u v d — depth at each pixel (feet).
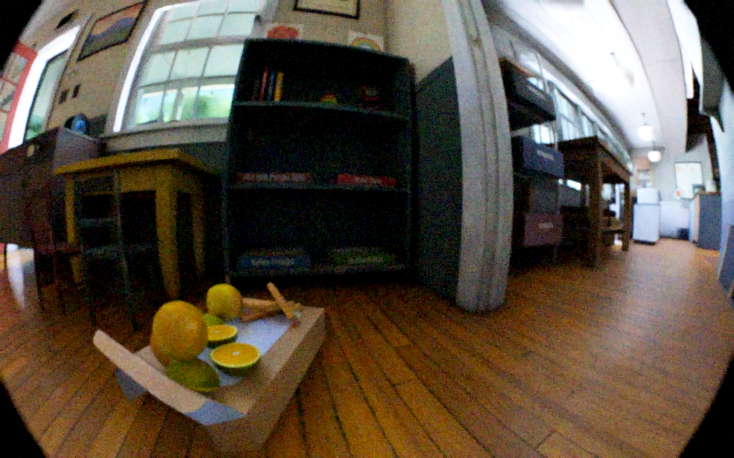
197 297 2.349
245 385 0.828
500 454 0.598
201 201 3.100
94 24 1.614
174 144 3.170
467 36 2.027
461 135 2.386
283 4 3.429
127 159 1.682
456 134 2.558
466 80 2.172
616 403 0.542
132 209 2.996
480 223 2.189
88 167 1.468
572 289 2.517
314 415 0.962
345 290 3.048
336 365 1.445
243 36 3.439
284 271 2.922
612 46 3.558
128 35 2.269
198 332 0.725
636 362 0.738
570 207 4.653
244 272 2.763
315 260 3.632
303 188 2.919
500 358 1.386
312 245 4.048
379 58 3.193
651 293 1.616
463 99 2.274
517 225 3.398
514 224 3.459
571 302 2.107
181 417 0.710
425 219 3.297
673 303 1.102
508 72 3.134
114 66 2.359
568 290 2.508
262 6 3.362
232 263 2.899
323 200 4.048
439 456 0.673
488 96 2.113
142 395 0.725
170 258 2.085
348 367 1.428
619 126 8.988
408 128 3.289
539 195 5.977
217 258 3.603
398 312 2.364
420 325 2.053
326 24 3.615
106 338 0.566
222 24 3.382
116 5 1.789
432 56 2.805
